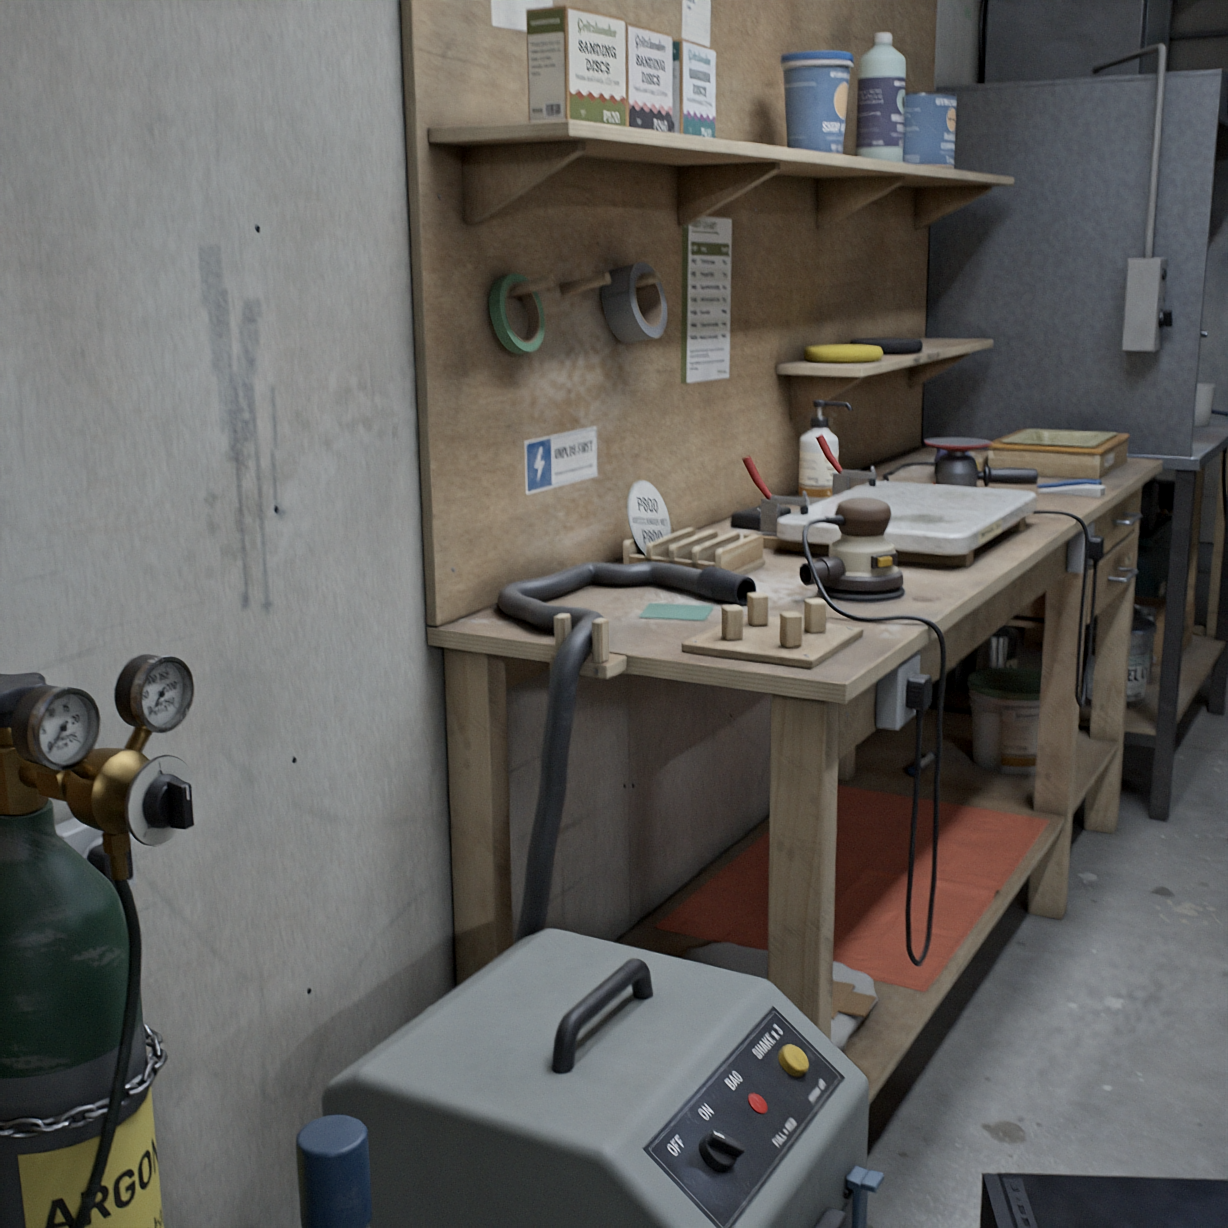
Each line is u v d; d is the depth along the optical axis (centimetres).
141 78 145.3
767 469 284.0
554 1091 143.6
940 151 300.2
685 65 208.3
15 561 138.3
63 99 137.6
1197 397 394.6
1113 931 304.7
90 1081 108.0
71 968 106.1
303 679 175.6
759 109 264.0
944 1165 228.0
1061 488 294.0
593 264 219.7
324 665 178.7
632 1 221.6
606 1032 154.2
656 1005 159.6
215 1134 170.6
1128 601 341.2
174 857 160.3
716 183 236.7
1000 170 347.8
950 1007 275.1
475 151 187.5
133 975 106.7
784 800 178.8
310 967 182.4
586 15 181.0
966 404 363.2
